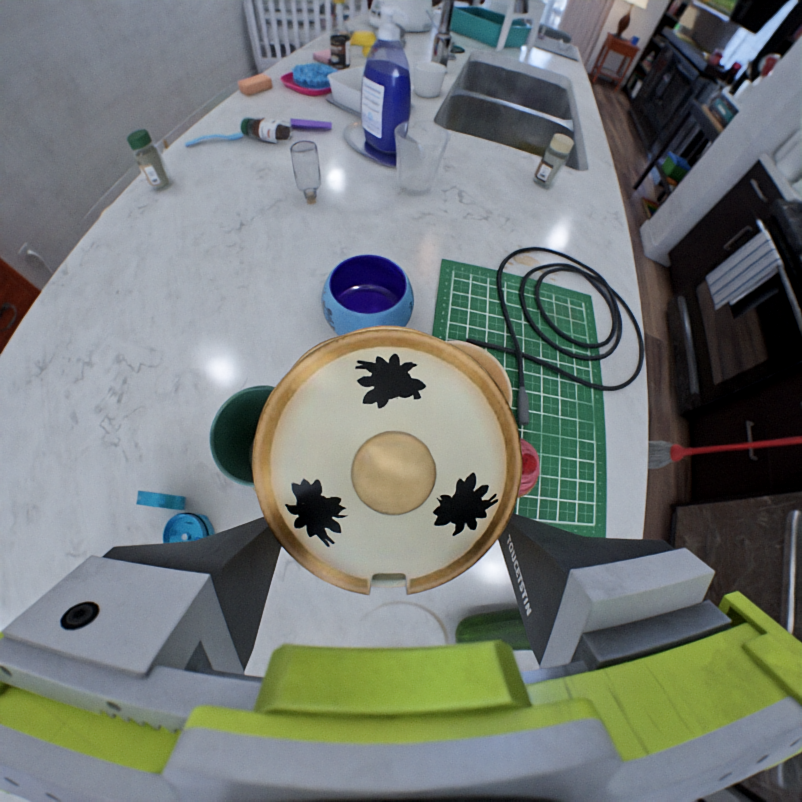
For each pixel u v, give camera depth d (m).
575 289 0.465
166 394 0.358
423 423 0.102
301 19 1.845
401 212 0.487
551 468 0.364
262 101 0.611
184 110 1.854
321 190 0.495
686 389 1.399
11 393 0.334
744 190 1.141
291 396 0.107
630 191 2.142
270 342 0.392
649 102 2.237
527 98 0.975
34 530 0.283
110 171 1.542
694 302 1.425
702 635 0.054
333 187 0.499
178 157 0.520
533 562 0.089
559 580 0.073
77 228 1.280
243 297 0.412
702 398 1.273
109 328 0.381
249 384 0.372
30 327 0.371
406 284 0.359
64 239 1.231
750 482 0.956
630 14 2.351
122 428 0.339
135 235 0.442
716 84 1.507
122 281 0.409
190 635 0.054
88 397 0.346
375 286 0.421
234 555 0.079
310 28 1.897
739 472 1.019
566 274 0.474
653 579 0.061
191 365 0.374
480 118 0.818
